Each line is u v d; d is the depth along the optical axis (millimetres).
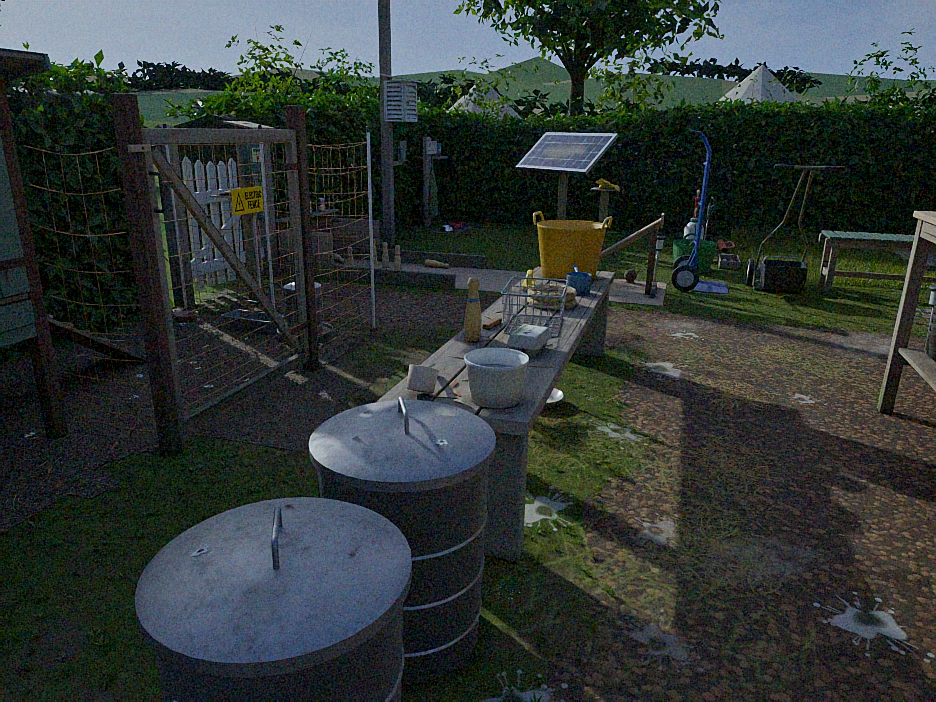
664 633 1616
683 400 3031
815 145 7438
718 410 2927
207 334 3877
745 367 3473
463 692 1438
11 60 2154
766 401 3034
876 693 1451
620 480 2325
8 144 2246
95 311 3906
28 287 2355
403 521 1314
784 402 3026
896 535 2028
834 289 5273
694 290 5131
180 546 1038
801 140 7490
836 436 2691
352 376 3263
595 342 3580
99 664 1497
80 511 2068
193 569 973
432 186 8135
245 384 2862
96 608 1670
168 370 2374
